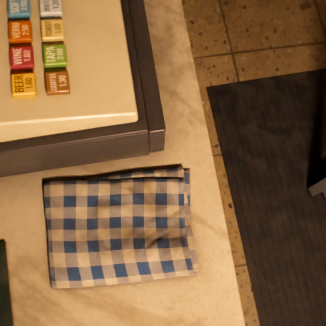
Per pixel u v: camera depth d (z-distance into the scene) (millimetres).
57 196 587
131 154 590
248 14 1703
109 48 498
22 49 466
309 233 1481
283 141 1567
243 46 1665
